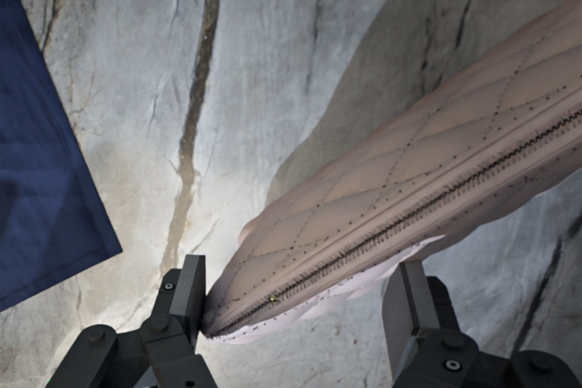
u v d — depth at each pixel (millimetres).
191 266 168
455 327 138
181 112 267
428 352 126
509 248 241
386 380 280
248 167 266
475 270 249
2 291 339
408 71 230
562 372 116
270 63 246
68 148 291
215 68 255
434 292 149
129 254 303
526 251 239
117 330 323
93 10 263
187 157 273
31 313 339
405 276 150
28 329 344
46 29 274
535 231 236
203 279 175
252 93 253
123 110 276
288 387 300
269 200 268
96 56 271
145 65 264
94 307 322
